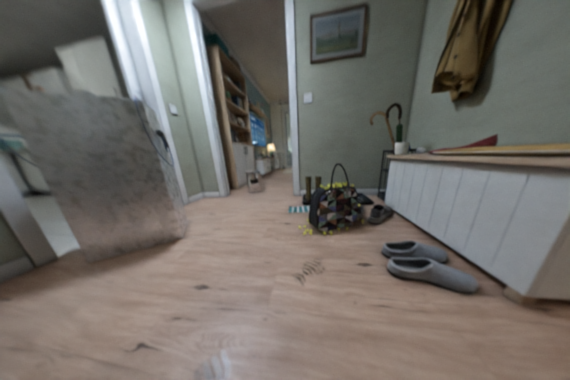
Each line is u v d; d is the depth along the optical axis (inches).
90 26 77.53
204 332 17.24
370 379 12.89
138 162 31.40
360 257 27.97
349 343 15.46
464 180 23.74
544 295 16.55
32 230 30.03
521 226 17.25
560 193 14.44
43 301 22.34
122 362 14.92
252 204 63.47
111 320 19.10
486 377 12.49
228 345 15.90
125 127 29.32
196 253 32.17
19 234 28.62
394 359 14.03
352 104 58.02
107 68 77.53
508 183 18.38
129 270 28.10
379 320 17.39
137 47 51.04
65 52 78.56
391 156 42.98
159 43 57.20
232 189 96.83
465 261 25.33
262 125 172.85
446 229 27.01
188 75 64.37
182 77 65.00
